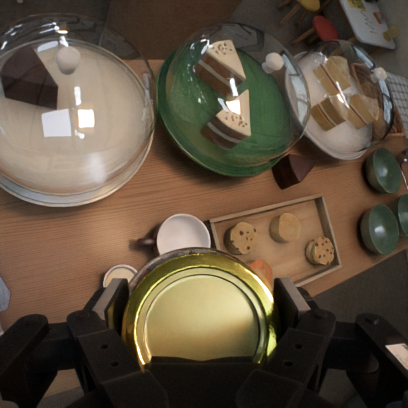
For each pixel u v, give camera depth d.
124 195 0.628
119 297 0.138
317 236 0.799
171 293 0.140
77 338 0.090
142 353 0.128
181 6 1.130
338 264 0.777
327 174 0.871
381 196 0.960
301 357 0.080
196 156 0.602
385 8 2.139
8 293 0.500
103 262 0.585
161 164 0.674
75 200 0.497
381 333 0.096
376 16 2.083
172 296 0.140
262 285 0.139
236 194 0.733
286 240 0.707
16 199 0.543
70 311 0.541
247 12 2.225
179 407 0.070
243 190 0.743
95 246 0.585
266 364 0.078
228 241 0.666
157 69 0.720
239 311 0.139
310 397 0.072
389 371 0.081
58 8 1.621
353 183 0.912
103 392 0.068
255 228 0.727
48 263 0.544
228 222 0.702
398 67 2.168
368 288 2.126
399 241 0.958
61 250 0.558
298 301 0.126
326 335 0.098
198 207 0.688
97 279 0.574
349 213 0.877
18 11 1.521
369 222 0.816
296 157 0.733
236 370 0.084
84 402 0.070
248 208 0.739
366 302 2.091
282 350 0.084
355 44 2.454
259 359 0.130
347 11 1.934
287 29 2.369
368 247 0.837
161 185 0.664
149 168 0.662
